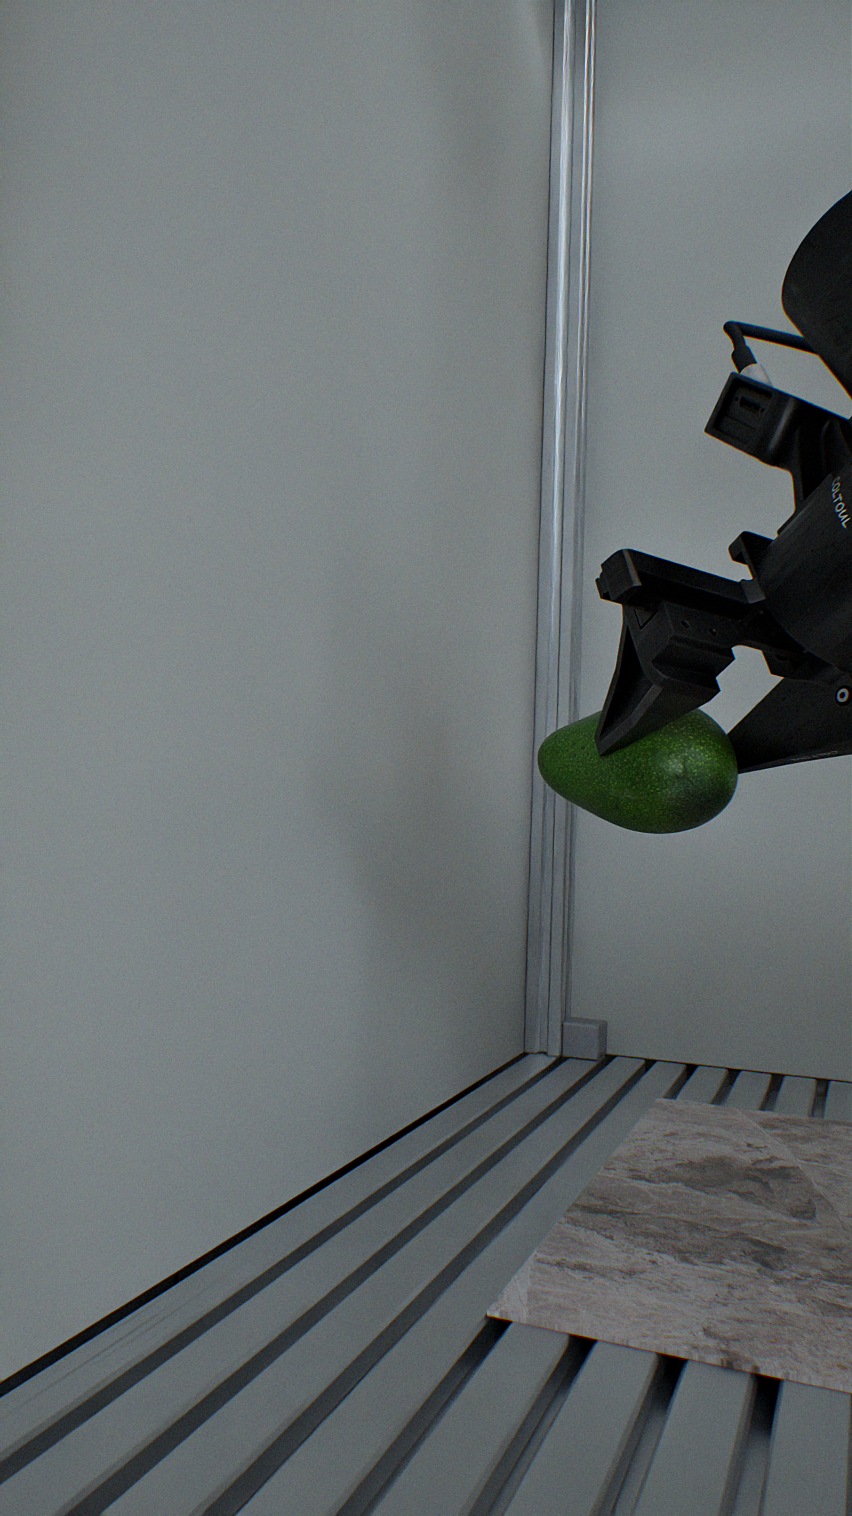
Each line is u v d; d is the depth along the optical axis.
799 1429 0.322
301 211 0.498
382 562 0.585
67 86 0.352
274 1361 0.353
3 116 0.326
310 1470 0.294
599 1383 0.346
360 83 0.553
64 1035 0.357
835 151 0.817
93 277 0.366
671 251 0.862
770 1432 0.341
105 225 0.371
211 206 0.430
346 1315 0.387
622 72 0.887
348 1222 0.495
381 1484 0.305
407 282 0.612
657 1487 0.292
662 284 0.863
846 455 0.387
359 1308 0.393
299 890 0.504
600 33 0.896
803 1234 0.473
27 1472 0.288
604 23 0.896
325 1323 0.381
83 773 0.365
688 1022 0.818
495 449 0.757
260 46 0.462
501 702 0.776
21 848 0.338
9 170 0.329
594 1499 0.285
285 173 0.484
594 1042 0.816
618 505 0.865
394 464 0.598
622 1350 0.368
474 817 0.726
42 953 0.347
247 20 0.452
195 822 0.426
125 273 0.381
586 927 0.853
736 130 0.848
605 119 0.890
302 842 0.506
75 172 0.356
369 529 0.570
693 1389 0.344
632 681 0.422
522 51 0.805
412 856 0.629
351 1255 0.441
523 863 0.830
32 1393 0.327
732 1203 0.510
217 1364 0.349
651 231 0.869
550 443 0.859
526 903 0.839
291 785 0.496
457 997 0.700
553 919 0.833
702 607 0.376
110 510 0.376
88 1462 0.293
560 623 0.846
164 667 0.406
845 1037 0.776
